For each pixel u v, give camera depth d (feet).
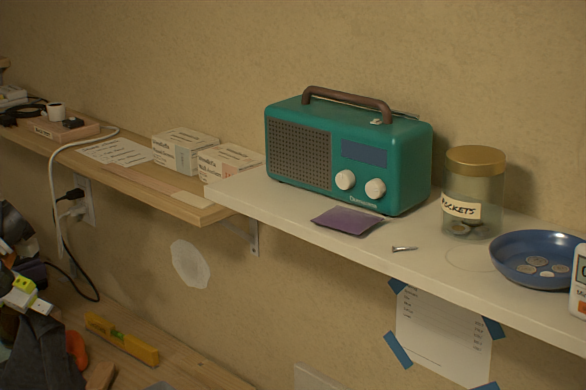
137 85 5.551
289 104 3.941
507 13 3.459
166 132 5.181
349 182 3.664
